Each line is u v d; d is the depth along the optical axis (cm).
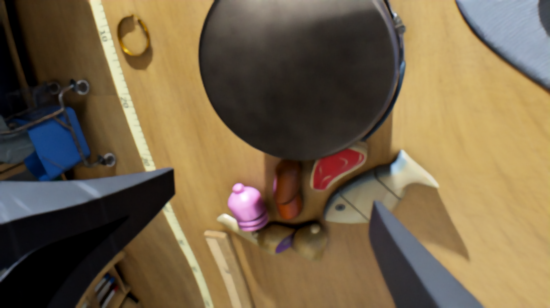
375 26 13.3
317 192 25.5
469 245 18.1
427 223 19.1
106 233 5.6
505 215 16.8
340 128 14.9
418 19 18.6
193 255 39.0
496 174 16.5
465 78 16.4
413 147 19.0
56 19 157.6
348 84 14.5
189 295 140.9
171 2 33.3
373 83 13.5
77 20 146.0
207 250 36.8
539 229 16.4
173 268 144.6
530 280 17.2
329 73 15.1
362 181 21.1
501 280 17.9
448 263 19.1
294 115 16.6
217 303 37.9
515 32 14.7
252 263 31.8
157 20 34.9
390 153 20.4
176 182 37.6
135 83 38.8
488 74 15.7
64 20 153.0
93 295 164.8
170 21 33.8
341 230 23.7
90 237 5.5
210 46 19.5
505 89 15.4
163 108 36.6
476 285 18.6
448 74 17.0
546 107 14.9
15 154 111.0
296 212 24.7
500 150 16.1
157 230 142.6
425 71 18.3
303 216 26.6
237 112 19.0
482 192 17.1
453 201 18.0
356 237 22.8
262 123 18.0
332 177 22.5
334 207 22.8
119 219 6.0
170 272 147.8
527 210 16.3
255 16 17.3
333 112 15.1
